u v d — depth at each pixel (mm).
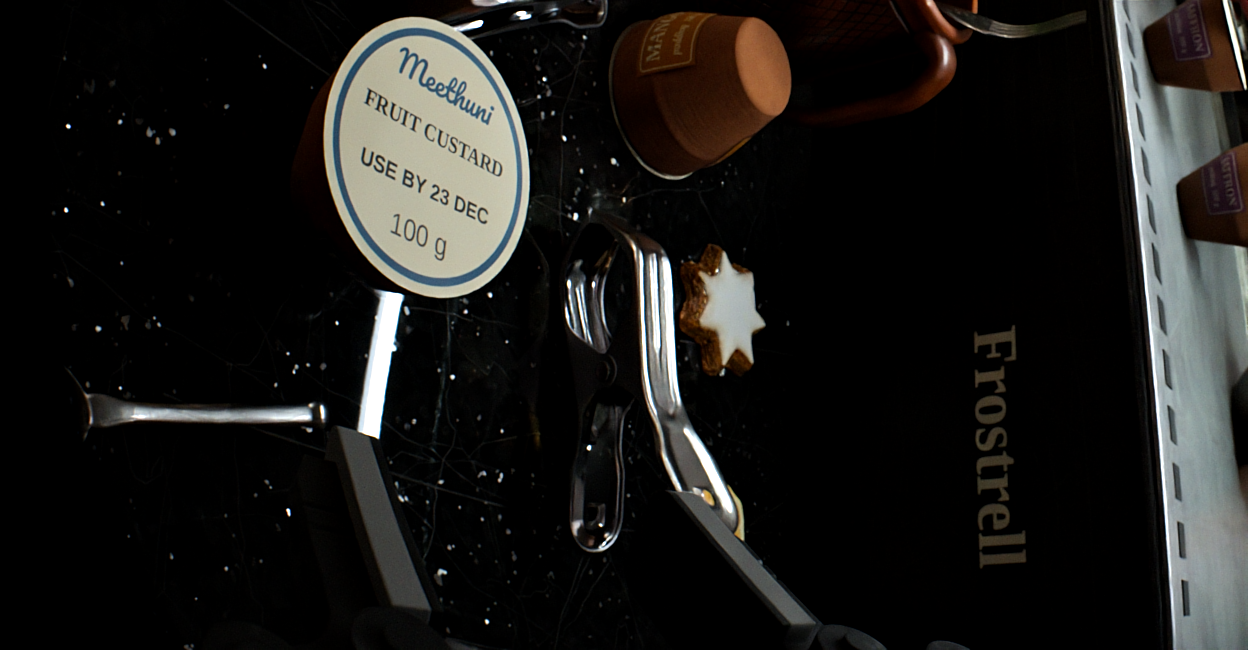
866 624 393
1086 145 482
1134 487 386
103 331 117
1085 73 505
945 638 378
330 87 168
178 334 143
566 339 292
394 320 224
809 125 424
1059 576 377
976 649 371
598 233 313
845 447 467
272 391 172
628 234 297
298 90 201
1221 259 804
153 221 141
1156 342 434
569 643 251
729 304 389
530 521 256
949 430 430
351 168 168
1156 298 457
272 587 148
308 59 206
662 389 285
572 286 307
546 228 303
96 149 123
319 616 65
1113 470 393
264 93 188
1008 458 413
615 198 345
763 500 390
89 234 118
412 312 232
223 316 161
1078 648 357
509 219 219
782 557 390
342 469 82
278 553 155
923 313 467
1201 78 602
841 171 542
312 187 167
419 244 186
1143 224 463
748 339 397
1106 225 455
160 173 146
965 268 472
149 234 139
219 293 161
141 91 141
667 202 378
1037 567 382
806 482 428
